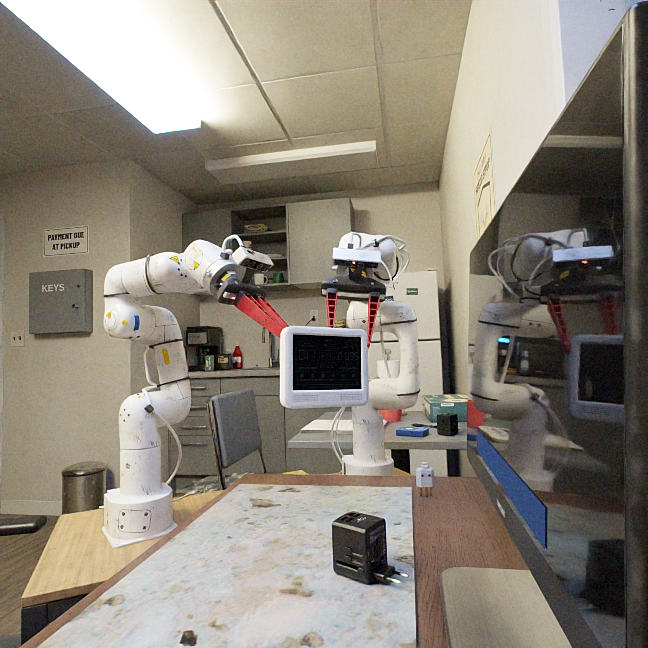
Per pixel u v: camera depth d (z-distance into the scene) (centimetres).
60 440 300.8
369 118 263.4
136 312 95.5
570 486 26.2
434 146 303.0
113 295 94.5
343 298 88.7
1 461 307.5
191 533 70.5
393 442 137.9
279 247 384.7
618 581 20.1
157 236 334.9
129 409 90.4
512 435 40.6
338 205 348.6
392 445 137.9
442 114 261.9
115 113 248.5
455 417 145.1
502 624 43.5
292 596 51.2
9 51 196.1
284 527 71.6
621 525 19.9
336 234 347.4
